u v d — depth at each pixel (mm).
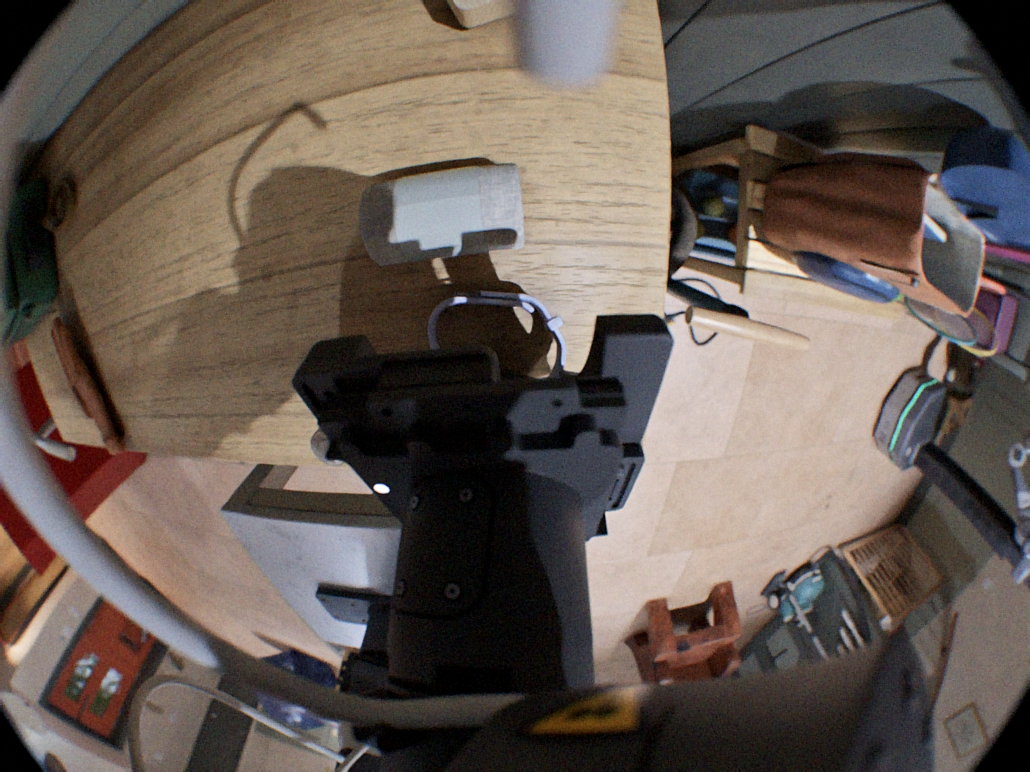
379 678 237
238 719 2686
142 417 241
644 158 155
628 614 1826
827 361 1035
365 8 105
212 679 3043
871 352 1001
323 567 315
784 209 393
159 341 203
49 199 106
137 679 1785
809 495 1390
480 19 107
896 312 514
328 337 207
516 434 85
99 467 810
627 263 185
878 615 1291
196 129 128
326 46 116
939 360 981
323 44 115
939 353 962
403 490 101
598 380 85
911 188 159
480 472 88
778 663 1861
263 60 113
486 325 204
